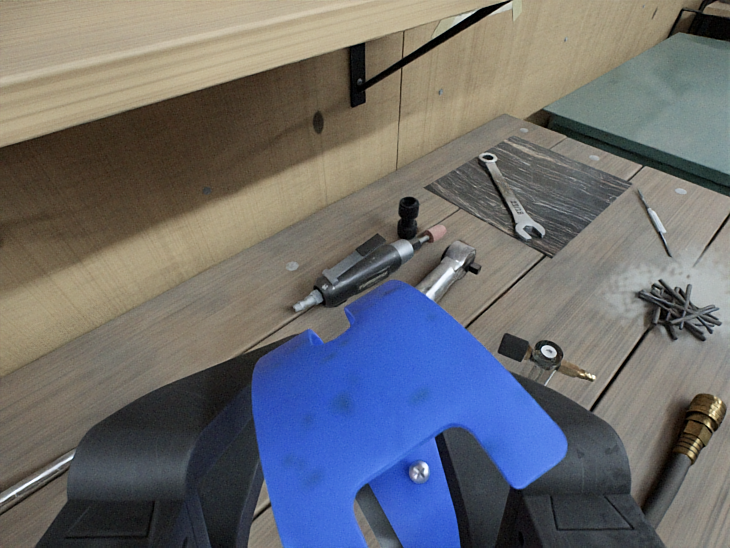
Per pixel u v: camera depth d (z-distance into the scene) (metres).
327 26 0.179
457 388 0.053
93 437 0.067
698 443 0.329
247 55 0.161
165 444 0.067
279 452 0.055
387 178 0.640
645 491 0.320
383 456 0.050
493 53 0.677
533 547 0.063
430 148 0.698
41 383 0.387
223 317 0.443
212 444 0.074
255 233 0.524
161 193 0.408
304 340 0.079
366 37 0.197
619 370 0.411
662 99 0.869
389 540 0.136
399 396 0.055
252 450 0.106
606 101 0.861
